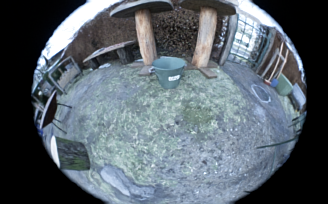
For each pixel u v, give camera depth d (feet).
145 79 2.805
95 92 2.509
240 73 3.277
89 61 3.549
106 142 1.285
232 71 3.327
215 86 2.480
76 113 1.743
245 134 1.267
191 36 3.240
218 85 2.517
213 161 1.003
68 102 2.150
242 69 3.720
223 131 1.465
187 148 1.304
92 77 3.553
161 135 1.524
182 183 0.682
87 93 2.515
